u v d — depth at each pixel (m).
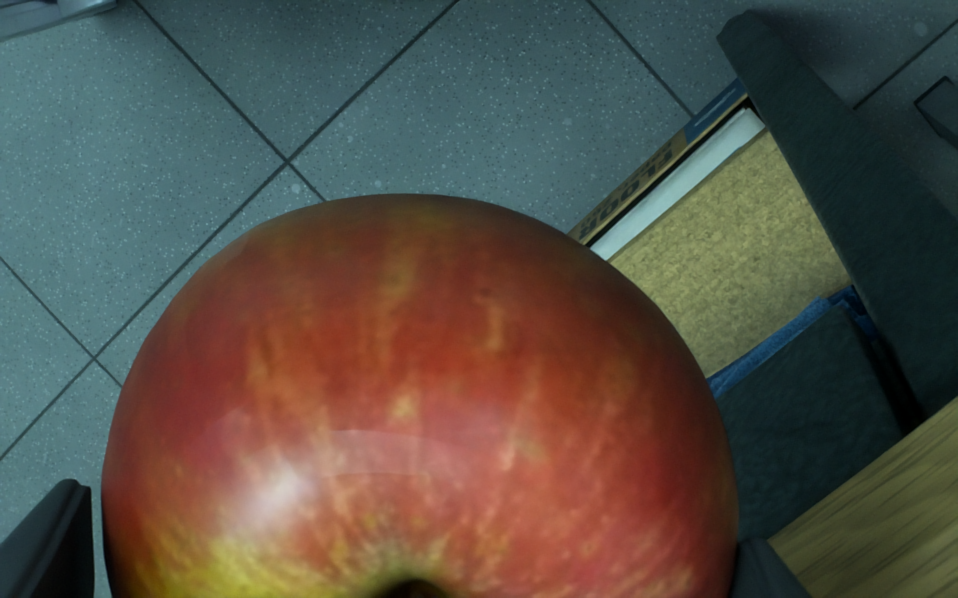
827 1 0.986
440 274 0.095
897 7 0.979
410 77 1.053
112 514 0.098
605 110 1.043
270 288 0.095
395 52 1.048
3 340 1.193
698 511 0.095
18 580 0.087
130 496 0.095
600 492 0.089
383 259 0.096
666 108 1.035
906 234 0.366
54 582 0.092
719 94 1.019
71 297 1.166
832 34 0.995
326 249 0.098
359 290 0.093
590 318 0.096
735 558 0.107
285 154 1.090
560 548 0.088
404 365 0.089
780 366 0.342
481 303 0.093
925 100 0.983
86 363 1.188
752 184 0.807
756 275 0.827
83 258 1.150
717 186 0.810
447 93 1.054
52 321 1.177
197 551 0.089
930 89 0.991
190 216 1.121
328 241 0.099
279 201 1.106
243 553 0.088
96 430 1.213
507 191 1.077
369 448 0.087
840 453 0.274
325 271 0.095
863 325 0.743
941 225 0.349
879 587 0.184
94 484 1.236
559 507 0.088
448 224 0.101
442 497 0.087
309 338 0.091
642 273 0.837
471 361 0.089
